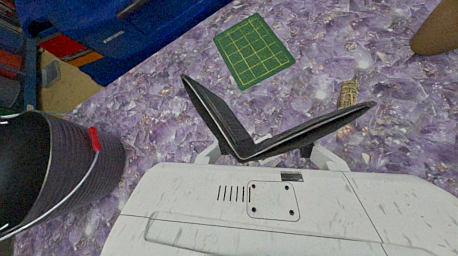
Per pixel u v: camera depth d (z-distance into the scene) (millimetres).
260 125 460
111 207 514
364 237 67
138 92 628
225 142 128
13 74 2310
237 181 99
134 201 99
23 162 475
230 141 125
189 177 107
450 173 326
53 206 350
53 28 686
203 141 493
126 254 75
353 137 389
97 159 438
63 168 352
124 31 737
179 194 98
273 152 115
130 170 535
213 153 142
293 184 91
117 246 79
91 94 2059
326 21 498
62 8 592
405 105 380
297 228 73
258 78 502
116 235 83
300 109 442
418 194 76
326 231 70
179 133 525
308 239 71
